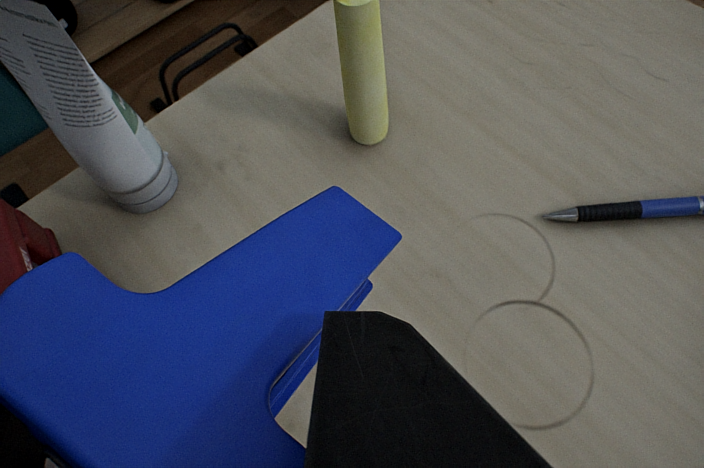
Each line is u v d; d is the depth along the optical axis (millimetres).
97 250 304
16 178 1244
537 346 263
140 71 1377
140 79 1364
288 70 358
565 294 274
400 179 312
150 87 1349
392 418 66
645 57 343
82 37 1342
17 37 217
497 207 300
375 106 295
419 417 66
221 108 346
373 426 65
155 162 292
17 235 259
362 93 284
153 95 1335
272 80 355
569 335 264
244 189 316
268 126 337
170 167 313
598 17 362
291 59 362
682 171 303
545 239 289
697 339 259
